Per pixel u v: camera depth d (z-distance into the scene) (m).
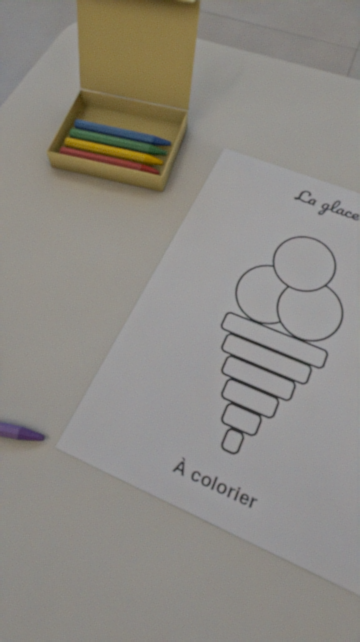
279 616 0.277
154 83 0.427
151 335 0.355
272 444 0.321
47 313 0.363
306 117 0.460
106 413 0.329
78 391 0.336
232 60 0.496
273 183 0.422
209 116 0.459
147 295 0.370
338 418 0.329
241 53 0.501
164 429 0.324
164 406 0.331
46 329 0.357
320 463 0.316
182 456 0.317
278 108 0.465
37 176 0.423
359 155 0.439
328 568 0.288
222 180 0.423
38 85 0.476
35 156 0.434
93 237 0.395
